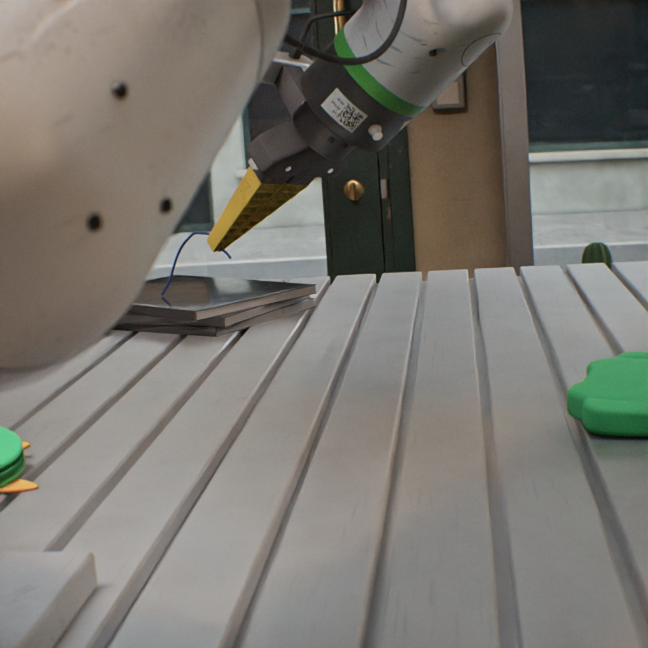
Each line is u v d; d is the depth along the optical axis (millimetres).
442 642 496
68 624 530
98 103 312
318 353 1093
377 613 559
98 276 315
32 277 299
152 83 331
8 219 291
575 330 1116
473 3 1000
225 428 859
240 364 1069
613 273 1515
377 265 2658
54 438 860
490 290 1371
